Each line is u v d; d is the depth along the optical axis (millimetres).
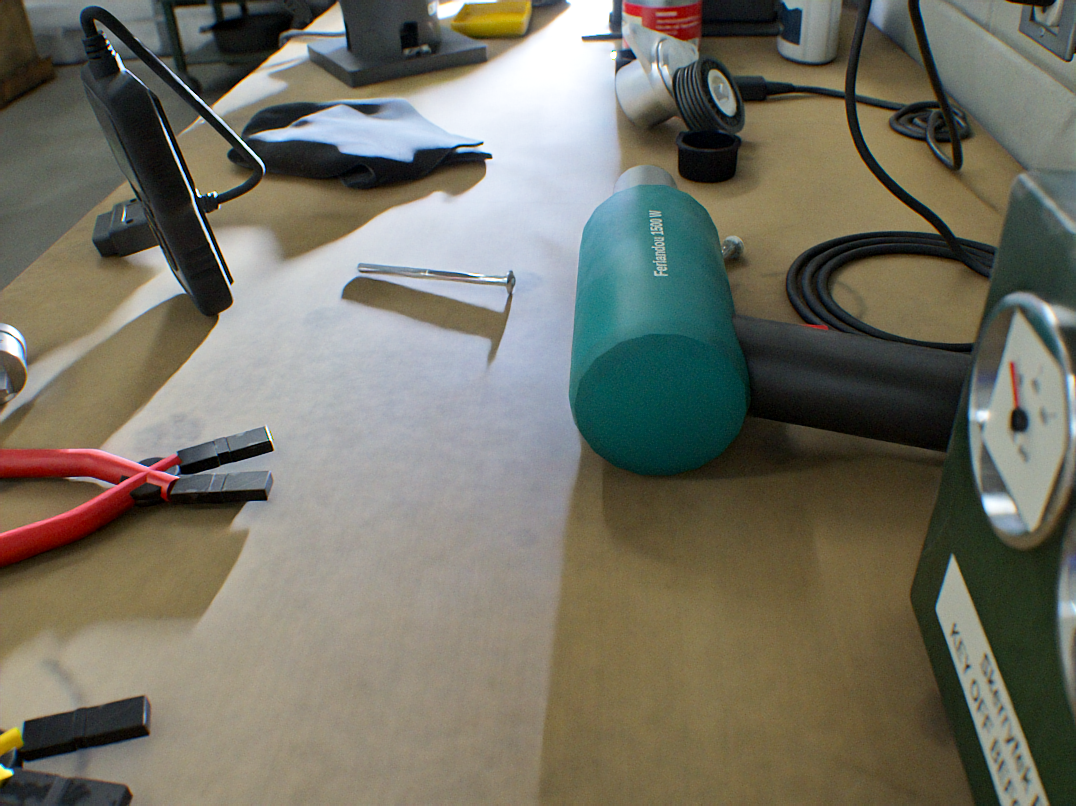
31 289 519
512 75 830
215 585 317
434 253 528
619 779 249
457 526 338
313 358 439
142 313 486
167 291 506
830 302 450
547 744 260
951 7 750
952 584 248
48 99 4296
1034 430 197
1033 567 198
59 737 255
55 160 3506
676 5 807
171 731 267
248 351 448
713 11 942
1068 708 179
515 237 540
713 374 322
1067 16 446
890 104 708
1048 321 184
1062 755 181
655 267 353
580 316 363
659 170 483
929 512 331
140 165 405
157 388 424
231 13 4666
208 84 4282
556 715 268
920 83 770
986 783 219
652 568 315
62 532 330
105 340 464
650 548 323
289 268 522
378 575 319
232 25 4259
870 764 248
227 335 462
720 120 625
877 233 513
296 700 276
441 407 401
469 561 322
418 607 305
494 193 598
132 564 327
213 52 4140
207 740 264
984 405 227
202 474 354
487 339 446
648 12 813
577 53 886
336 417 398
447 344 444
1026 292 198
